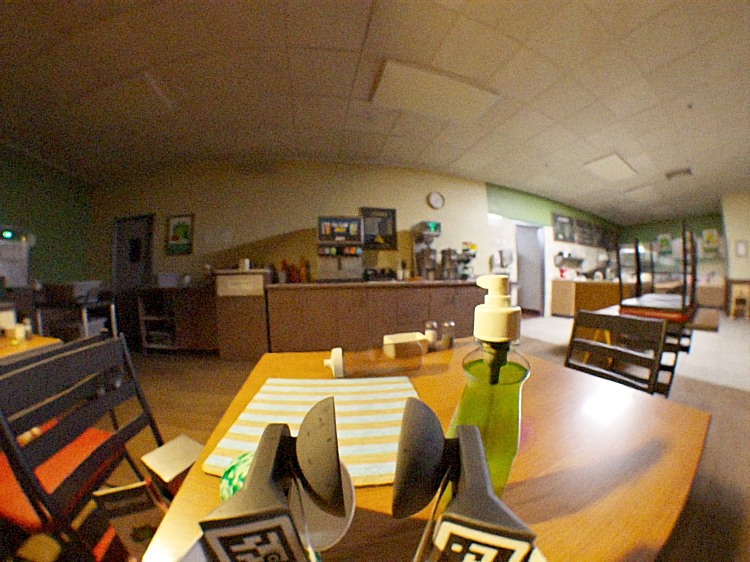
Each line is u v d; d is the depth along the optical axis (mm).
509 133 2417
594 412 254
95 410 244
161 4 499
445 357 625
